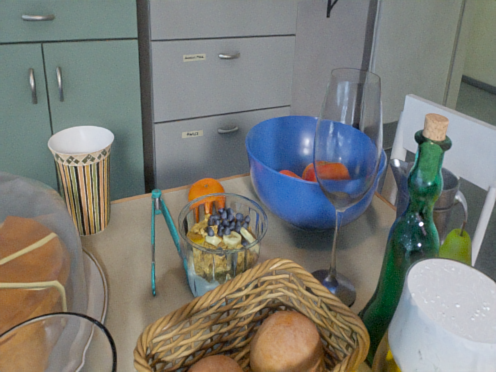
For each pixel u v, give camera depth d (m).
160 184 2.118
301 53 2.827
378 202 0.759
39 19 1.622
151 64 1.919
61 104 1.782
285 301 0.485
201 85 2.060
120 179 2.009
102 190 0.609
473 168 0.687
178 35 1.931
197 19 1.950
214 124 2.161
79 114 1.829
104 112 1.878
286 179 0.576
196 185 0.662
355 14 2.943
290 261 0.480
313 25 2.805
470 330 0.256
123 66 1.856
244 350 0.459
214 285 0.501
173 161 2.114
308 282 0.458
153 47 1.893
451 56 3.137
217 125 2.171
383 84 2.820
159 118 2.009
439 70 3.108
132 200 0.706
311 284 0.454
